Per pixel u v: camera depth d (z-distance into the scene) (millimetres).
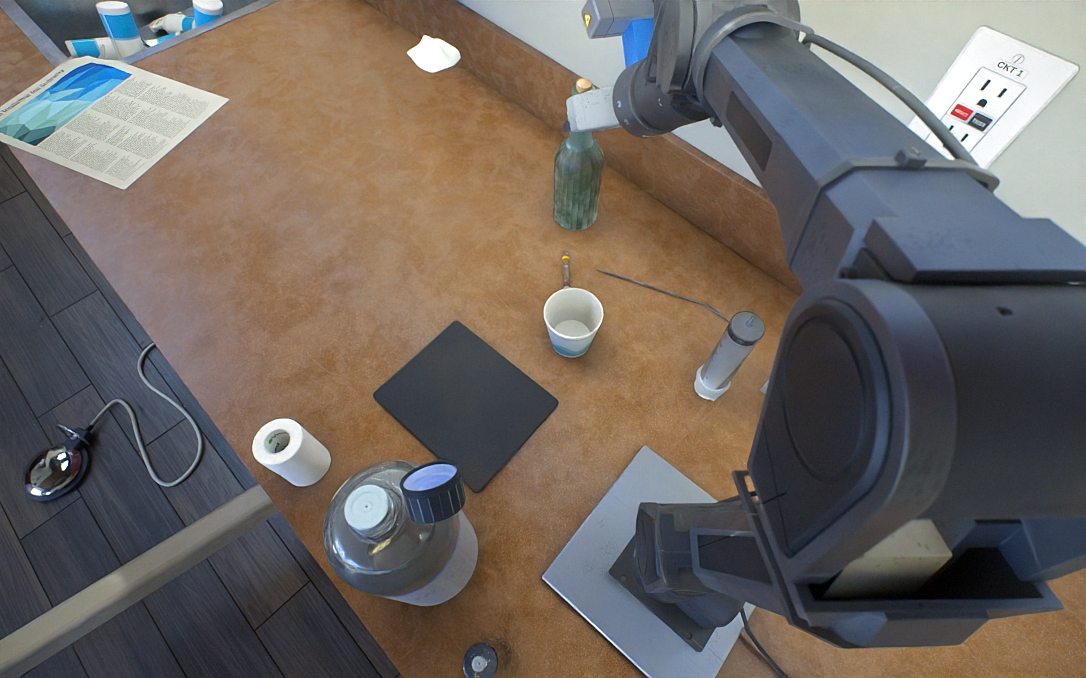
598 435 563
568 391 587
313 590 1288
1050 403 107
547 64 720
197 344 607
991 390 107
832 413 129
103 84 831
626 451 555
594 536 504
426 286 653
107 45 1056
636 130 458
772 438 163
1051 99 380
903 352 108
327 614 1263
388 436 558
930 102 433
